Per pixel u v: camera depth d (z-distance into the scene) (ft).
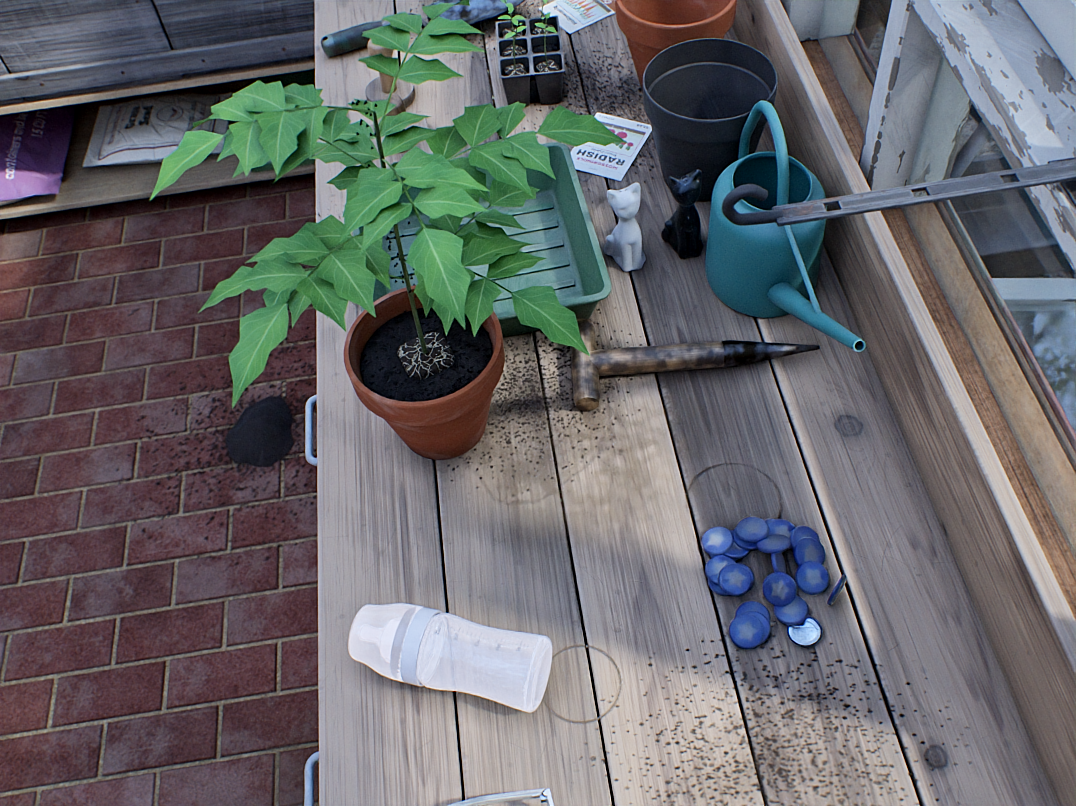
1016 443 3.320
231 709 6.264
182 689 6.365
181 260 8.587
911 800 2.864
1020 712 2.964
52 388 7.872
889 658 3.104
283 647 6.482
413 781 2.992
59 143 8.940
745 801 2.893
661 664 3.144
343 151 2.803
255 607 6.659
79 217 8.988
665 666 3.140
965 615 3.166
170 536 7.015
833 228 3.952
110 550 6.988
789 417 3.662
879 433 3.575
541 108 4.742
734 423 3.645
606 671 3.144
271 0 7.451
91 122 9.287
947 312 3.657
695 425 3.652
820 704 3.039
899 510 3.394
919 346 3.290
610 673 3.139
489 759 3.014
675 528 3.415
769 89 4.129
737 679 3.103
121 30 7.475
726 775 2.936
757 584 3.278
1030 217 8.153
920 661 3.092
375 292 3.974
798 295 3.585
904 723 2.988
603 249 4.188
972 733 2.957
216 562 6.873
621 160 4.482
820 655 3.126
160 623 6.640
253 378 2.590
